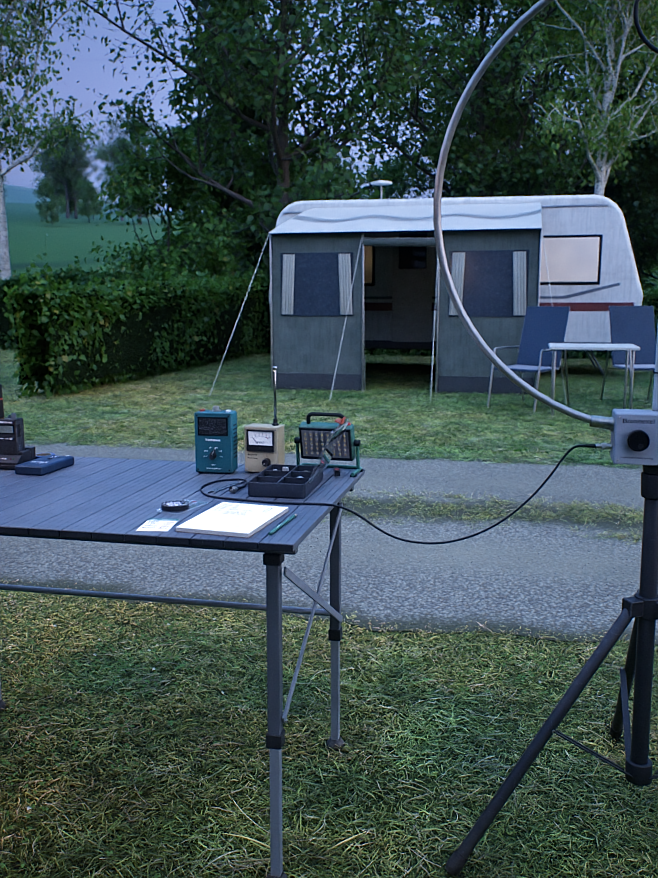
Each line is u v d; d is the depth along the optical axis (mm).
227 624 3072
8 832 1899
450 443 6761
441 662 2760
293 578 1682
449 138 1736
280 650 1645
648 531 1761
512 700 2499
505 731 2328
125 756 2123
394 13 17382
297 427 7625
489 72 26007
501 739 2266
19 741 2281
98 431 7397
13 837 1879
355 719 2392
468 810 1973
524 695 2537
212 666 2734
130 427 7659
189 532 1603
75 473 2144
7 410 8736
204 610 3220
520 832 1894
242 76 17064
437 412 8633
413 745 2249
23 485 2009
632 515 4573
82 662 2767
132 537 1592
